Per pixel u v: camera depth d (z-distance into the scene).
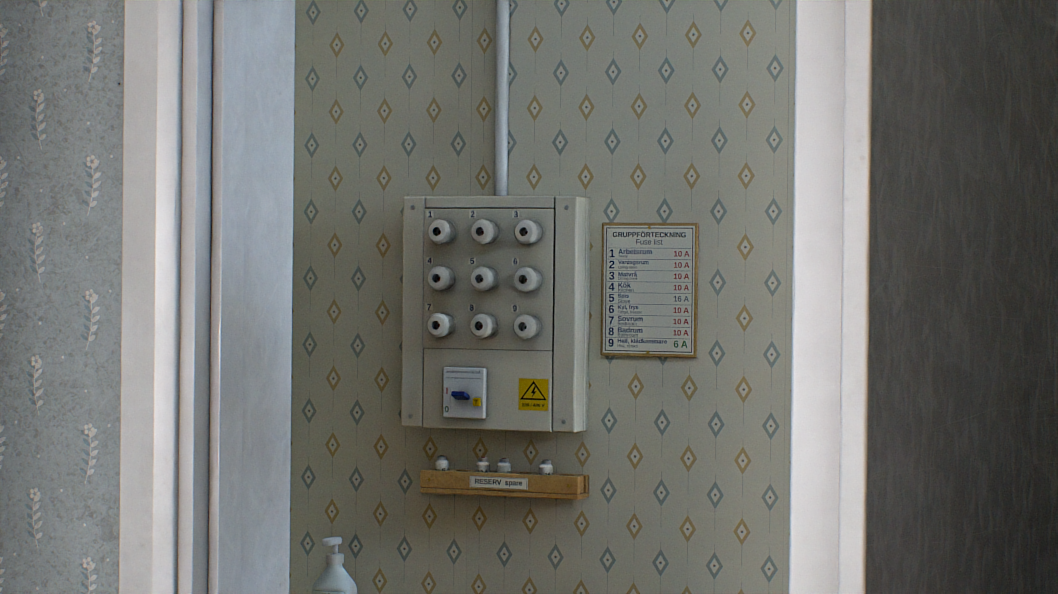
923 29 1.323
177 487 2.363
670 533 3.868
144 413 2.364
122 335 2.373
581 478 3.897
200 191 2.364
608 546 3.907
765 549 3.811
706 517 3.846
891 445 1.259
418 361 3.959
